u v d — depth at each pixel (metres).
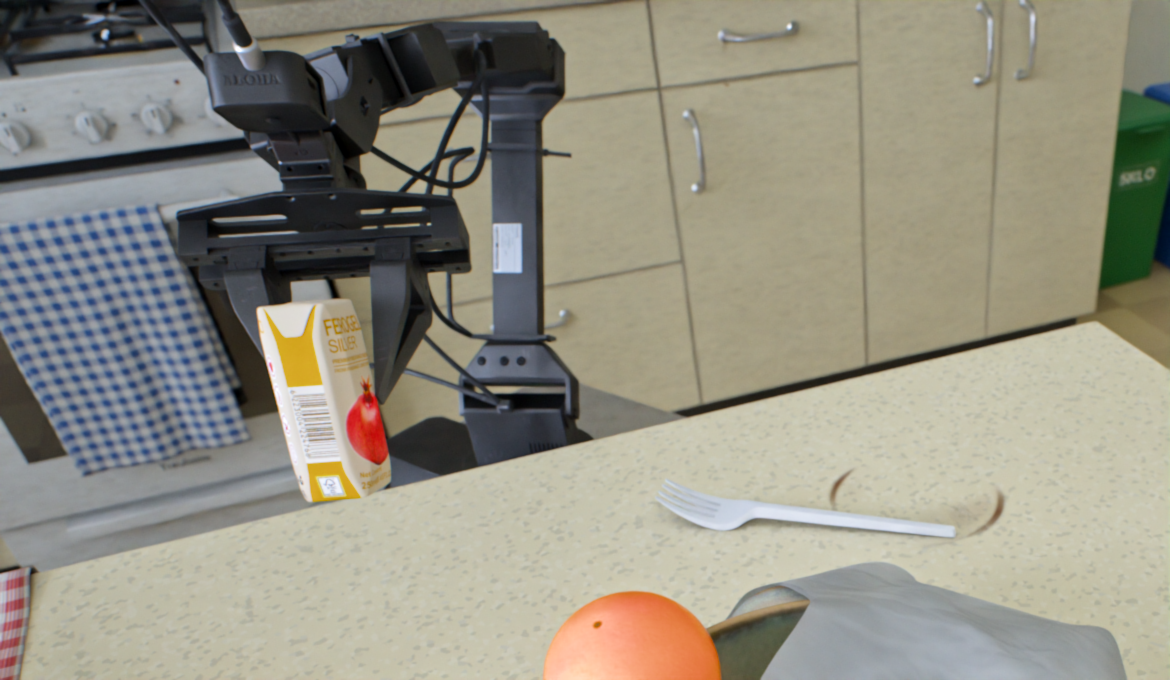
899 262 2.300
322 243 0.627
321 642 0.716
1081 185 2.385
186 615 0.739
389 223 0.646
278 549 0.796
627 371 2.175
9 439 1.709
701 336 2.201
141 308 1.624
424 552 0.791
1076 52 2.197
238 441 1.787
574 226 1.968
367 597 0.752
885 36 2.012
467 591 0.755
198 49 1.620
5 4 1.732
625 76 1.860
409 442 1.110
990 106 2.184
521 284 0.988
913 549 0.785
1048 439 0.899
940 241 2.313
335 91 0.662
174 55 1.593
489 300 1.978
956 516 0.816
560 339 2.078
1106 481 0.850
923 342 2.444
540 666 0.695
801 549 0.787
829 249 2.212
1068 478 0.854
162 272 1.607
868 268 2.276
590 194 1.948
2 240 1.508
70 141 1.536
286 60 0.548
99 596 0.757
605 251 2.018
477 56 0.828
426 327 0.655
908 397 0.956
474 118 1.798
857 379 0.983
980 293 2.434
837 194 2.151
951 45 2.076
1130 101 2.787
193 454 1.840
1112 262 2.913
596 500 0.839
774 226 2.133
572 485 0.856
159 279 1.609
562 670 0.488
